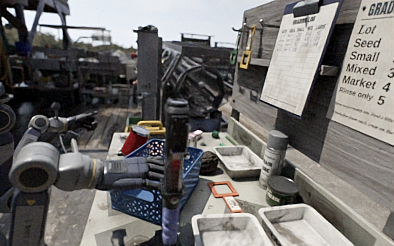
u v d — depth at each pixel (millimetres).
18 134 3090
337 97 559
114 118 4100
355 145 513
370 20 480
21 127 3339
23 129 3272
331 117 576
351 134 523
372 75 475
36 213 385
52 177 368
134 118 3377
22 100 4774
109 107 4791
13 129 3243
